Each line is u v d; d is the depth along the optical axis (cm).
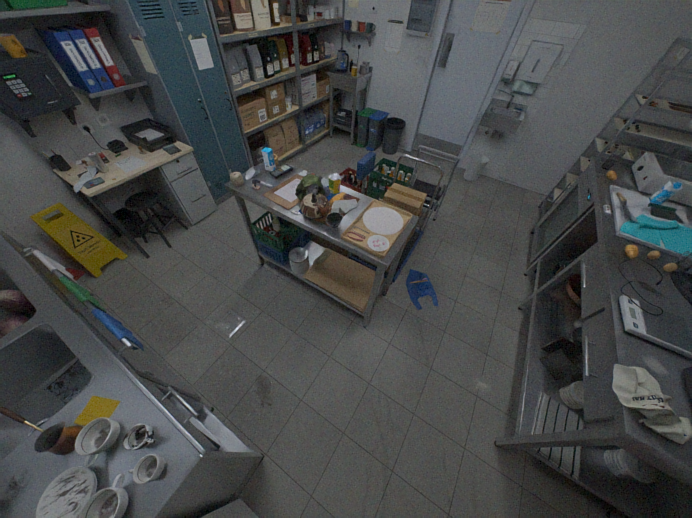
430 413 155.8
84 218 214.1
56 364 102.7
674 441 76.4
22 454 68.0
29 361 94.3
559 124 267.9
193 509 81.8
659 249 131.3
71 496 61.9
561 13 219.3
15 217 179.0
